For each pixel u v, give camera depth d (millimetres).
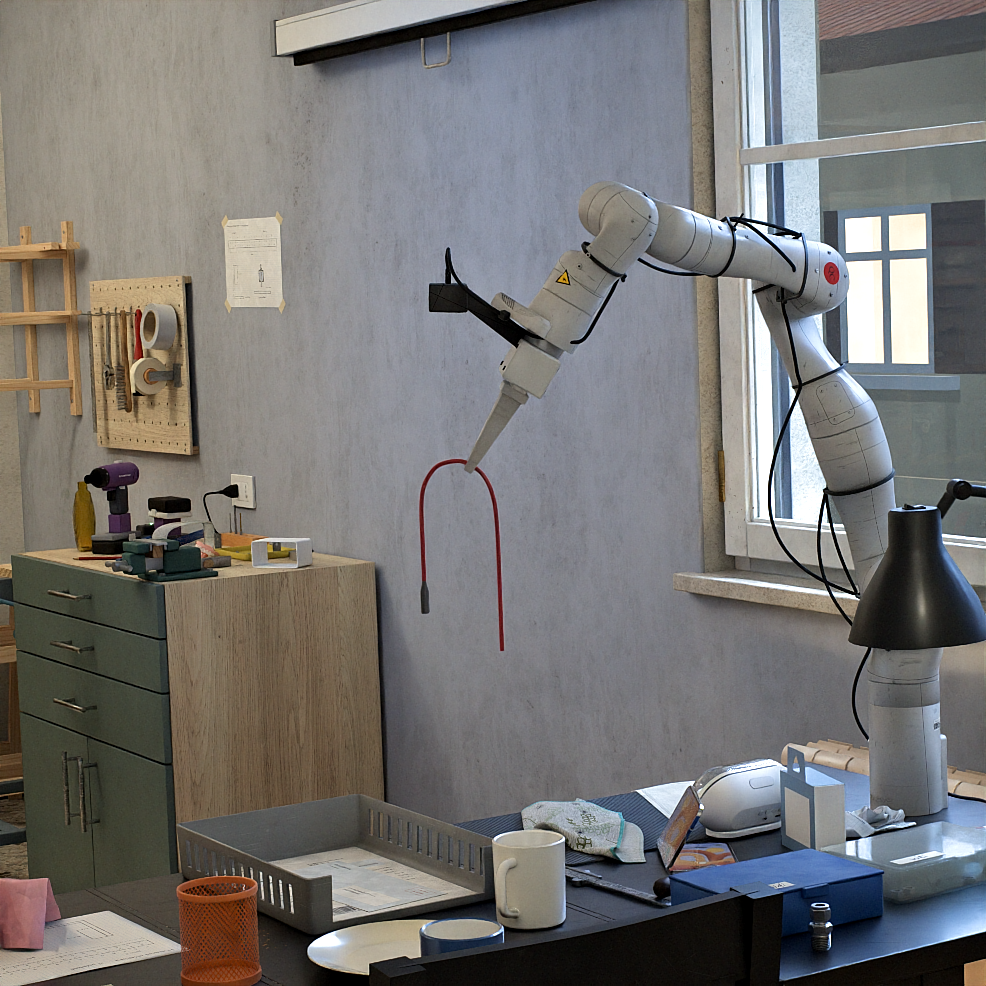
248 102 5448
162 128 5867
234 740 4907
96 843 5184
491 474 4657
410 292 4875
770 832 2903
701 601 4095
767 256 2843
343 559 5137
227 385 5660
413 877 2725
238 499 5635
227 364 5651
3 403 6868
